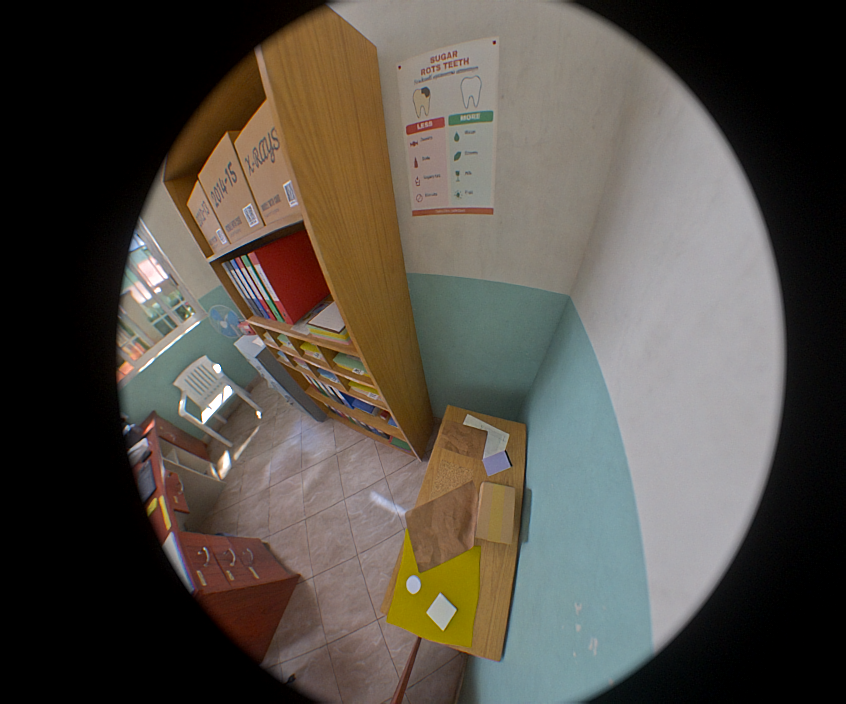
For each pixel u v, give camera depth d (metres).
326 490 1.177
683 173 0.119
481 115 0.314
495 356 0.869
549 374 0.671
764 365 0.055
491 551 0.491
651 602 0.086
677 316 0.154
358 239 0.415
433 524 0.557
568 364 0.509
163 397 0.831
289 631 0.502
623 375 0.257
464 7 0.155
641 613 0.089
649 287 0.207
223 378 1.205
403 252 0.654
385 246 0.532
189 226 0.395
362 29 0.194
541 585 0.296
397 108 0.334
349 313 0.446
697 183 0.103
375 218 0.453
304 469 1.269
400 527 1.048
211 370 1.266
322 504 1.100
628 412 0.228
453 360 0.985
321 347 0.646
